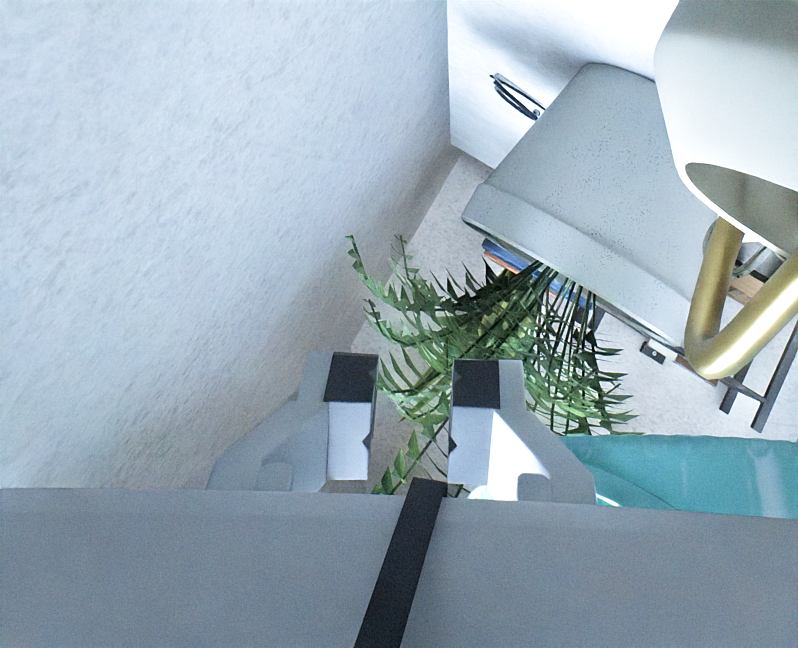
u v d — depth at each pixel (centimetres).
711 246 32.4
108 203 39.1
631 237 62.8
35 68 28.1
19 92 28.0
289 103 57.7
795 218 26.4
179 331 62.9
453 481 20.2
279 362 125.0
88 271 41.2
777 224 26.0
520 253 76.9
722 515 16.6
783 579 15.5
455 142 170.1
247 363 98.8
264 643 13.9
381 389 63.0
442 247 270.2
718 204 25.0
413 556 14.8
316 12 52.6
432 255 269.5
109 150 36.3
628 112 66.4
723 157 20.1
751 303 25.1
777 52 18.7
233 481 17.4
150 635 13.9
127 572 14.8
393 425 258.8
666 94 22.4
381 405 259.9
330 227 102.8
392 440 258.0
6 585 14.5
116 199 39.7
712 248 32.3
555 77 83.0
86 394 51.0
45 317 39.6
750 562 15.7
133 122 37.0
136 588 14.5
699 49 20.5
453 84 115.1
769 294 24.5
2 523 15.5
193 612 14.2
